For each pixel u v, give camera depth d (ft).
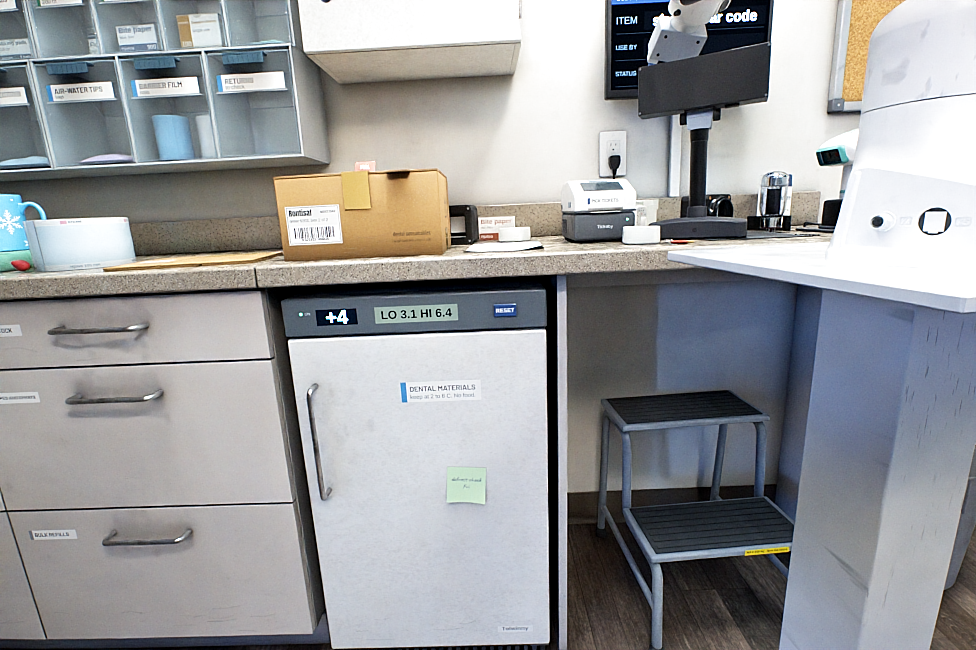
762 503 3.727
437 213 2.768
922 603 1.621
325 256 2.834
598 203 3.104
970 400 1.456
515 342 2.764
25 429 2.960
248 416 2.915
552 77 3.916
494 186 4.121
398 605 3.191
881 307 1.455
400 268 2.645
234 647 3.578
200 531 3.105
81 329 2.686
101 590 3.223
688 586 3.936
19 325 2.806
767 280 4.264
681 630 3.532
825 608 1.754
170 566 3.170
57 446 2.983
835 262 1.422
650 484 4.741
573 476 4.734
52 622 3.291
